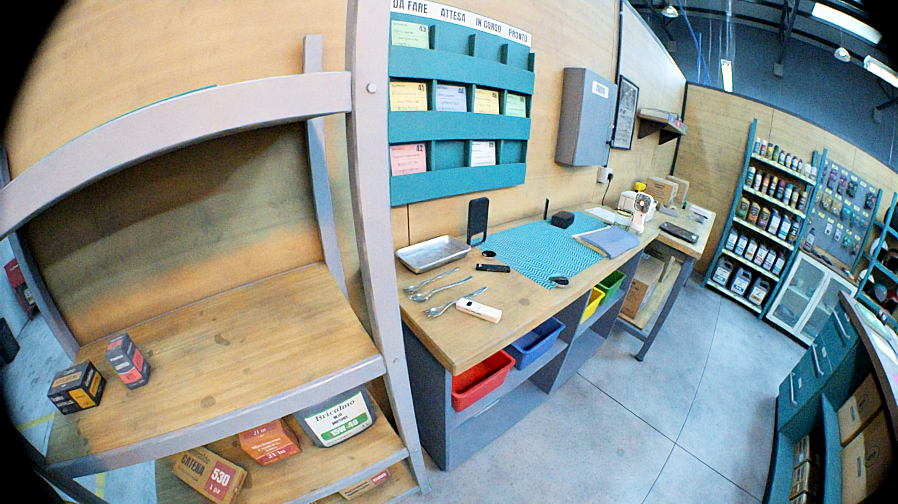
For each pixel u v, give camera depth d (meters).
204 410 0.270
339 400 0.547
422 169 0.747
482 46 0.674
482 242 0.903
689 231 1.312
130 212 0.310
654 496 0.797
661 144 1.960
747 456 0.791
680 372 1.438
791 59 2.816
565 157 1.074
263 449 0.482
